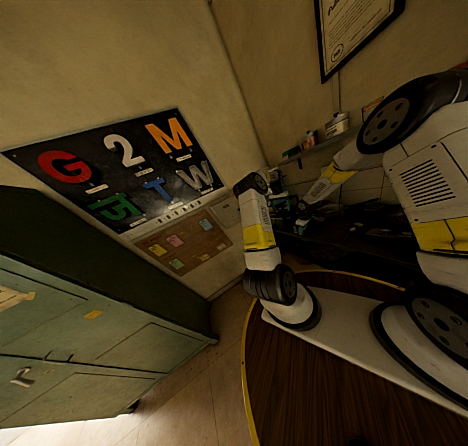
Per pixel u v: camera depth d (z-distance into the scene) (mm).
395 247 466
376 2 385
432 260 158
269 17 581
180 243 1075
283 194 661
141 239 963
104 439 810
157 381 875
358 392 217
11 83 547
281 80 703
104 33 606
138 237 950
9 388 513
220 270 1405
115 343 650
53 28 548
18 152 593
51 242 532
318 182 379
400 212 545
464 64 332
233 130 995
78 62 601
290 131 850
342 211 787
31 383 505
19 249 433
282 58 640
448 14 336
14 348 479
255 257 298
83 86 629
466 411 157
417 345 172
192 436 677
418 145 159
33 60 552
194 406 774
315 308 306
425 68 402
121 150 740
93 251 670
